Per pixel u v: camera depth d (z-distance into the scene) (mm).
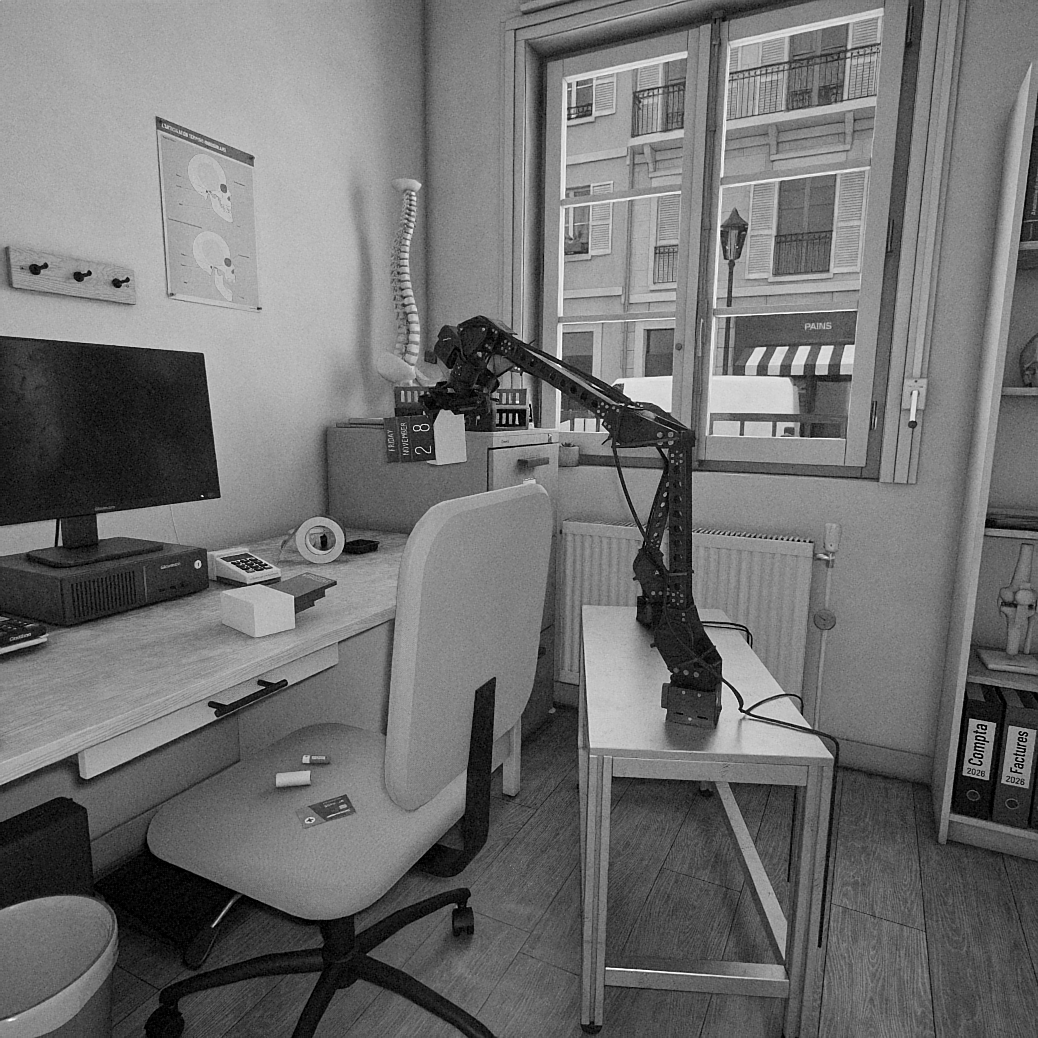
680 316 2379
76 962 1197
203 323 1842
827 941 1511
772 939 1344
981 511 1712
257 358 2011
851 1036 1281
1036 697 1832
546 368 1384
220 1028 1283
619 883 1687
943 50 1870
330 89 2176
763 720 1294
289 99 2035
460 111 2552
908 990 1385
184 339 1796
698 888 1673
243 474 2001
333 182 2221
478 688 1059
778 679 2207
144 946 1475
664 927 1546
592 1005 1274
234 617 1225
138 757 1780
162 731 998
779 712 1329
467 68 2516
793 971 1225
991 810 1817
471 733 1067
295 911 995
